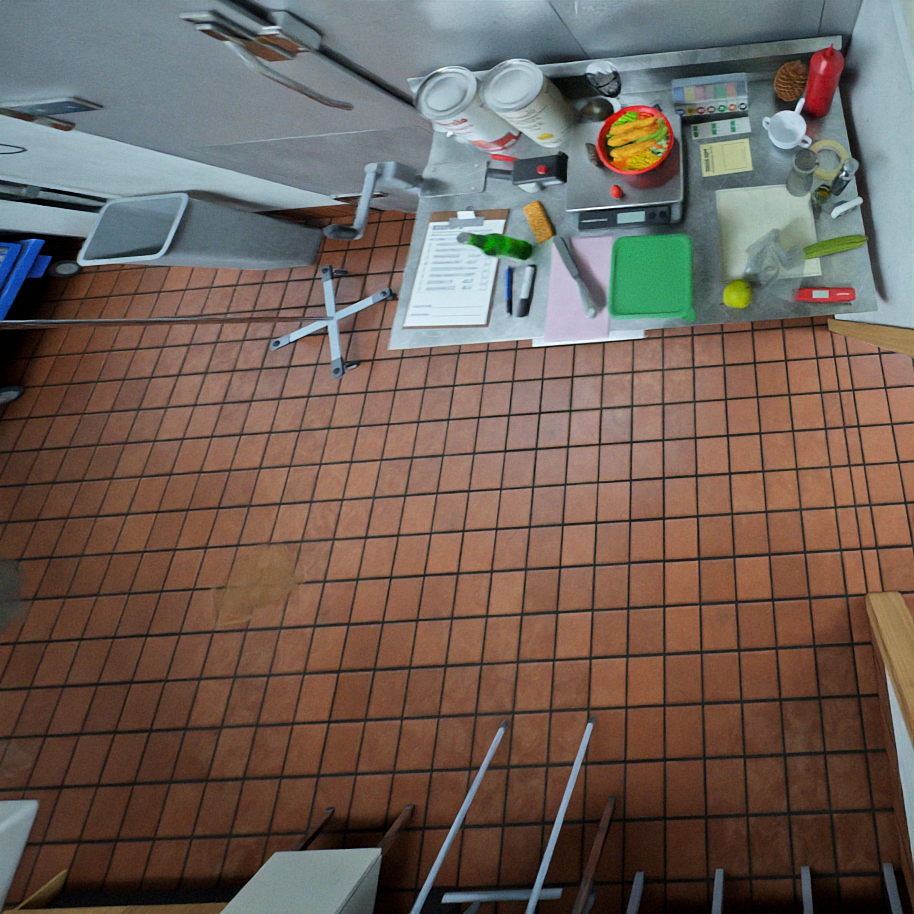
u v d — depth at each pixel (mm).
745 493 1469
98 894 1221
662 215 842
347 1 735
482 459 1557
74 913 1133
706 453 1519
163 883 1224
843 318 1351
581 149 901
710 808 1209
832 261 840
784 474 1482
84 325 1081
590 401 1603
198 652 1409
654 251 764
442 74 846
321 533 1507
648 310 728
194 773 1304
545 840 1207
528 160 906
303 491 1557
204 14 695
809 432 1522
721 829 1193
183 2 681
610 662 1334
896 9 653
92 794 1302
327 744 1308
